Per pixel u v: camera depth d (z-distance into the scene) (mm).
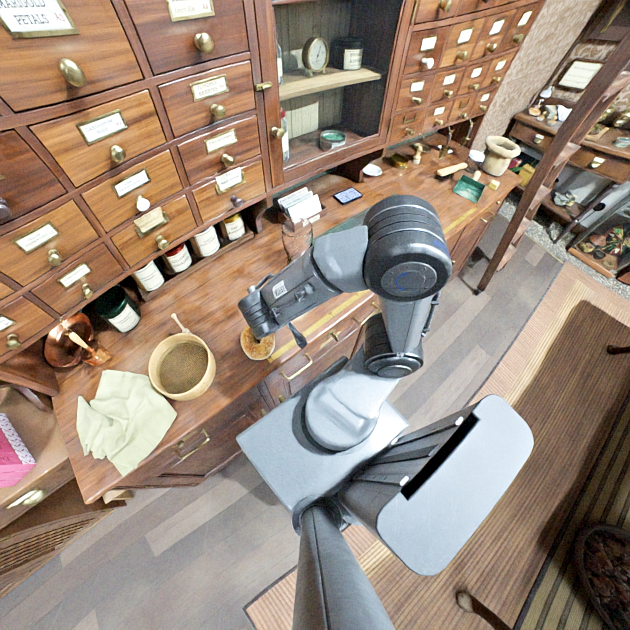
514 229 1373
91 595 1045
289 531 1215
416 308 318
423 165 1158
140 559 1116
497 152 1036
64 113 317
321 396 473
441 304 1850
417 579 1075
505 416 265
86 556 1114
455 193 1057
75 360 653
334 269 292
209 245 823
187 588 1064
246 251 888
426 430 393
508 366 1611
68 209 402
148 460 586
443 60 700
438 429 317
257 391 812
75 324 743
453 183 1095
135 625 998
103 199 437
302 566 168
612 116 1717
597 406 1449
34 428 639
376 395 477
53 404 638
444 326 1767
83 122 335
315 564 154
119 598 1040
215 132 492
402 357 433
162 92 375
